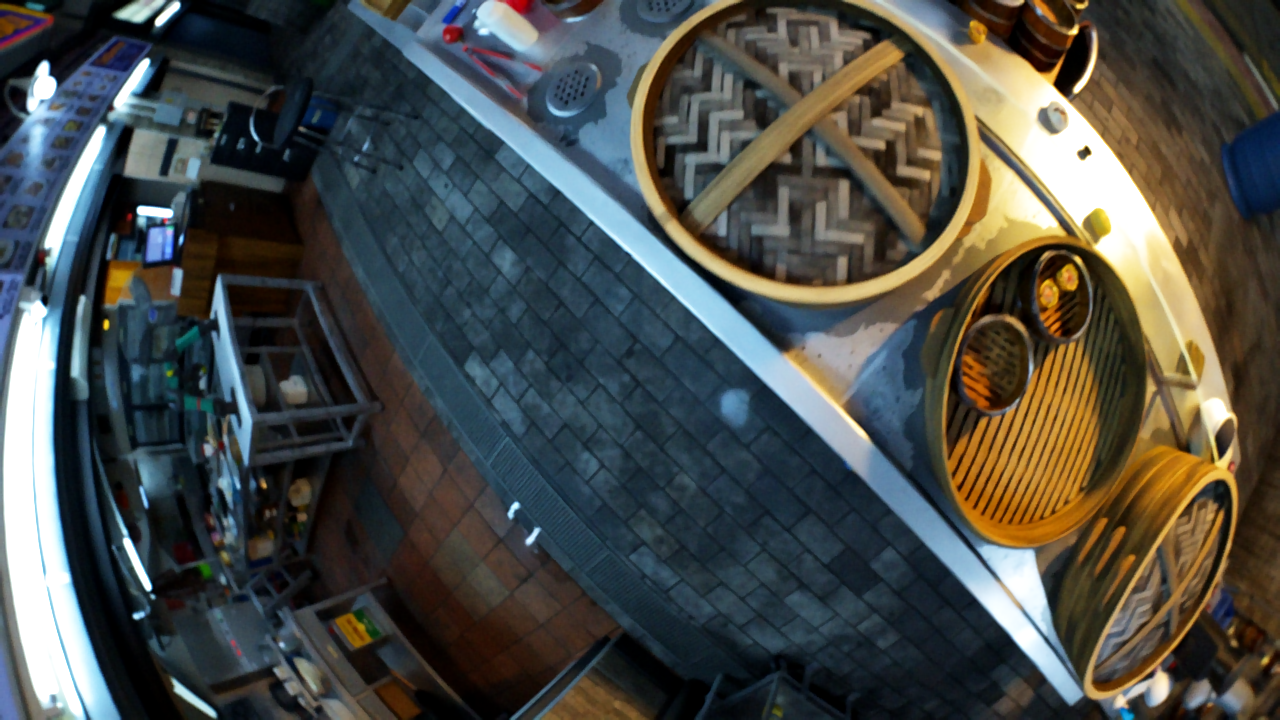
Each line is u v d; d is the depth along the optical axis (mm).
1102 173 440
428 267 2026
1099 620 268
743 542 1517
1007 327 503
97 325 1282
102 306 1098
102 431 1501
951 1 566
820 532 1425
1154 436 381
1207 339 301
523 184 1841
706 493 1569
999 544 460
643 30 739
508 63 846
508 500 1858
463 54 900
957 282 568
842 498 1405
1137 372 383
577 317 1742
